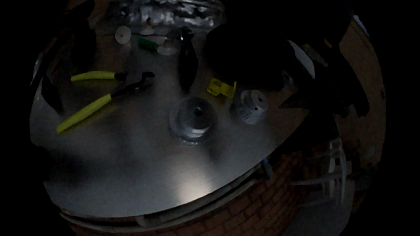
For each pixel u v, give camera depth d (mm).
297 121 227
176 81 154
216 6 267
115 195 62
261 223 566
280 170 900
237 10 64
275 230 525
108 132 89
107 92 107
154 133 110
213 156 121
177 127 104
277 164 923
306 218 491
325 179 480
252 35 78
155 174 91
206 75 181
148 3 177
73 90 80
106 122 92
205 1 234
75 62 84
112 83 115
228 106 164
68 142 54
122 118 103
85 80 96
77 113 67
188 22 268
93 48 125
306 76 432
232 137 141
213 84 157
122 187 70
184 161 108
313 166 1144
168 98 136
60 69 65
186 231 434
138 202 69
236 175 117
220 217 550
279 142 167
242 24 67
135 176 82
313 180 604
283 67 210
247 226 538
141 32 186
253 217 592
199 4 233
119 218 315
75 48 69
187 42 138
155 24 224
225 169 117
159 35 205
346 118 1045
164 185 89
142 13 195
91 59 114
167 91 141
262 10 56
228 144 134
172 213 426
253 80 228
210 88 155
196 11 252
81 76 86
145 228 326
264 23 72
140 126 108
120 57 140
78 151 60
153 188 83
